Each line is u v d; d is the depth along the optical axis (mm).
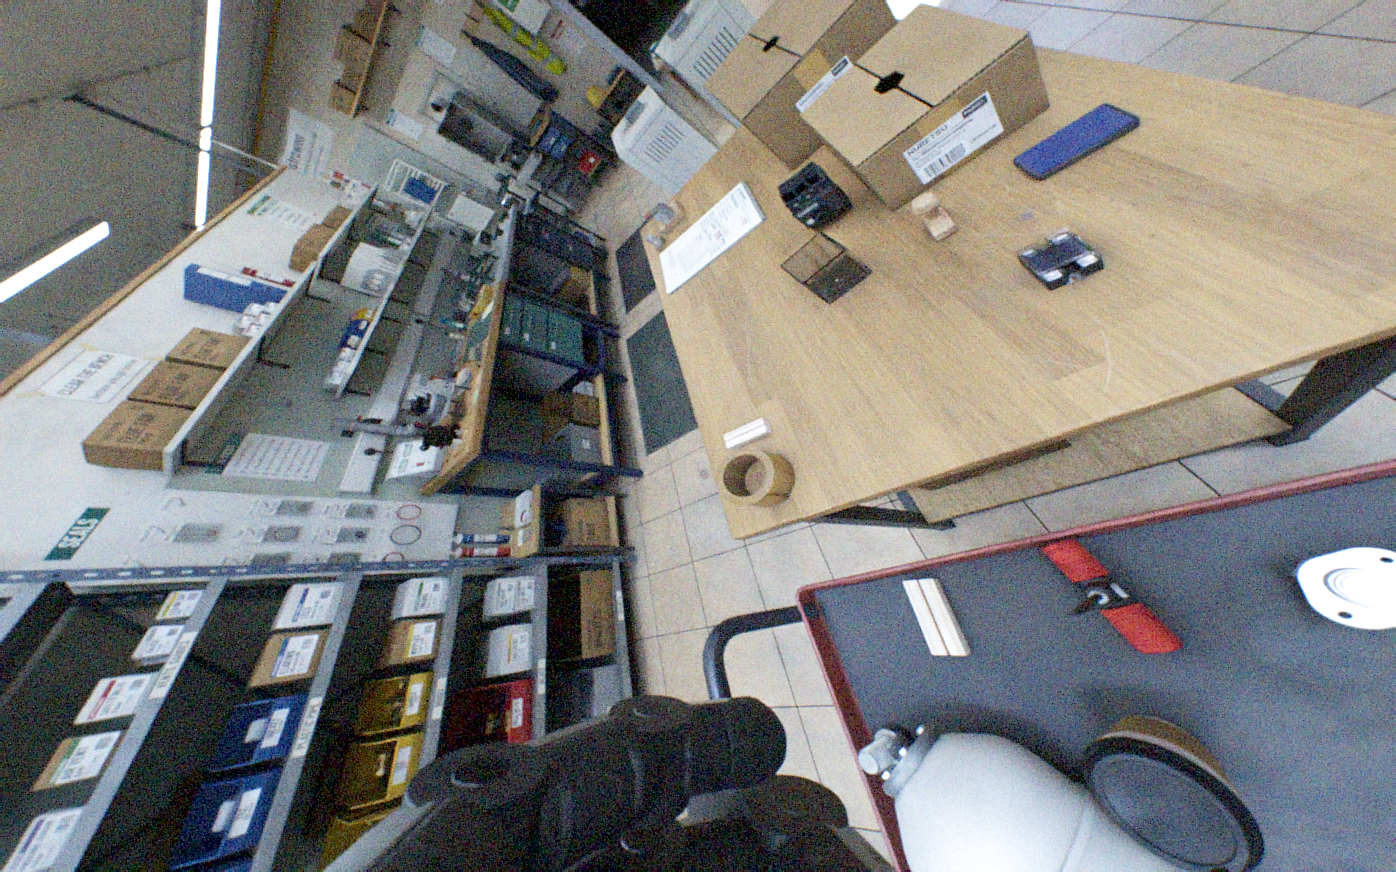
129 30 2333
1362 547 266
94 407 1430
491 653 1472
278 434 1717
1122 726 270
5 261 2288
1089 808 258
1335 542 273
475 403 1779
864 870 84
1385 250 290
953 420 448
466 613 1722
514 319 2334
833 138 584
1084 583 329
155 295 1765
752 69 758
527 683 1398
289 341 1992
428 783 72
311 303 2193
